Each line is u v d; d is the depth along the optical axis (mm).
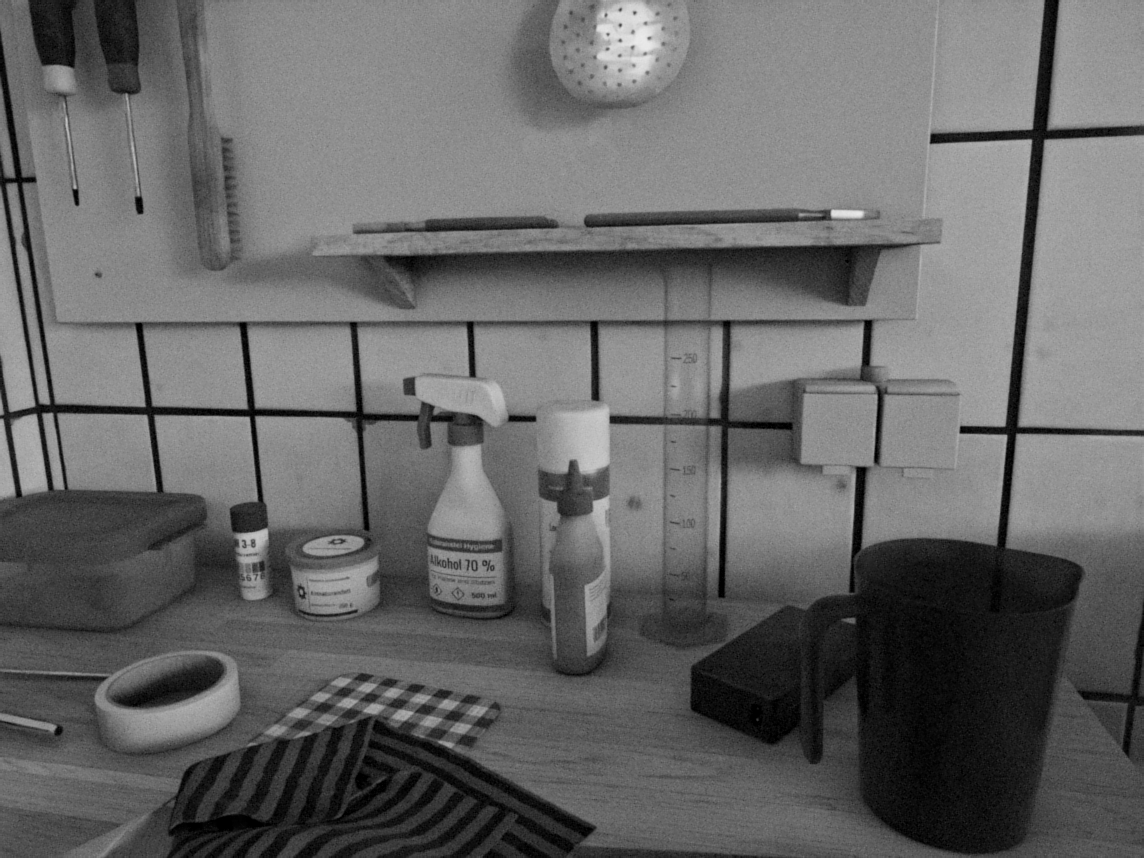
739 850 459
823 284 706
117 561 726
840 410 700
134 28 761
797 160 690
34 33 765
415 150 755
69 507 838
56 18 762
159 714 557
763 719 557
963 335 719
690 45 689
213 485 909
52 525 780
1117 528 725
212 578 875
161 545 756
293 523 898
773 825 479
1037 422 721
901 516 762
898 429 693
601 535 724
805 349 749
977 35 670
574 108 718
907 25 653
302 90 765
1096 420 711
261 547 811
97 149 821
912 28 652
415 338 825
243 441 890
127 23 753
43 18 759
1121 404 704
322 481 880
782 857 439
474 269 767
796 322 746
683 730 577
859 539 776
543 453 711
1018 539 745
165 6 776
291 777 515
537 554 846
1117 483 718
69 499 863
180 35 742
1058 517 734
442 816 488
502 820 483
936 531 758
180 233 821
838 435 704
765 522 790
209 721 579
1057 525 735
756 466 780
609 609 751
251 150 788
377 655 696
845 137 679
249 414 884
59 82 774
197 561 934
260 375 869
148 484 927
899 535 766
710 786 515
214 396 886
